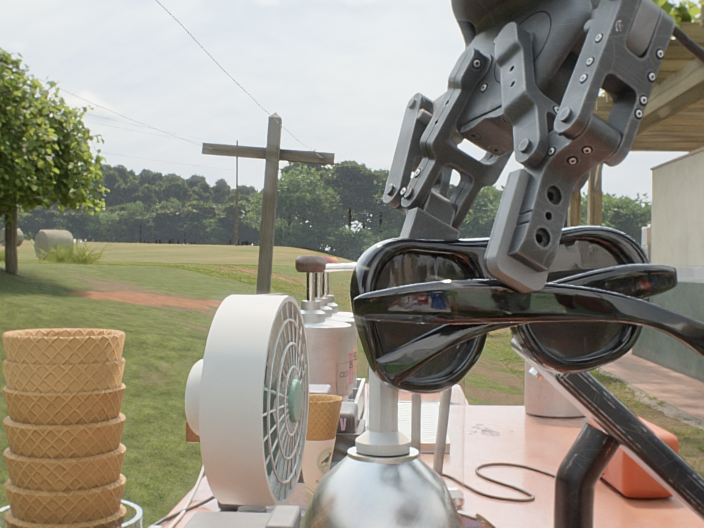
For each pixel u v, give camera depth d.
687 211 8.378
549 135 0.311
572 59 0.337
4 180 6.729
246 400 0.626
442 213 0.372
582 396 0.593
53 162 7.304
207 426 0.631
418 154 0.397
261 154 6.876
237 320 0.658
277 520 0.508
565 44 0.327
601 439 0.706
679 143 11.303
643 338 9.856
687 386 7.583
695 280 8.091
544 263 0.301
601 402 0.592
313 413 0.813
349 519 0.341
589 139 0.296
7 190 7.142
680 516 0.867
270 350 0.775
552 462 1.115
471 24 0.394
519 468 1.082
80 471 0.354
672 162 8.865
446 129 0.365
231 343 0.643
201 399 0.631
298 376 0.721
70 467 0.352
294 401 0.689
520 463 1.109
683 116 9.095
